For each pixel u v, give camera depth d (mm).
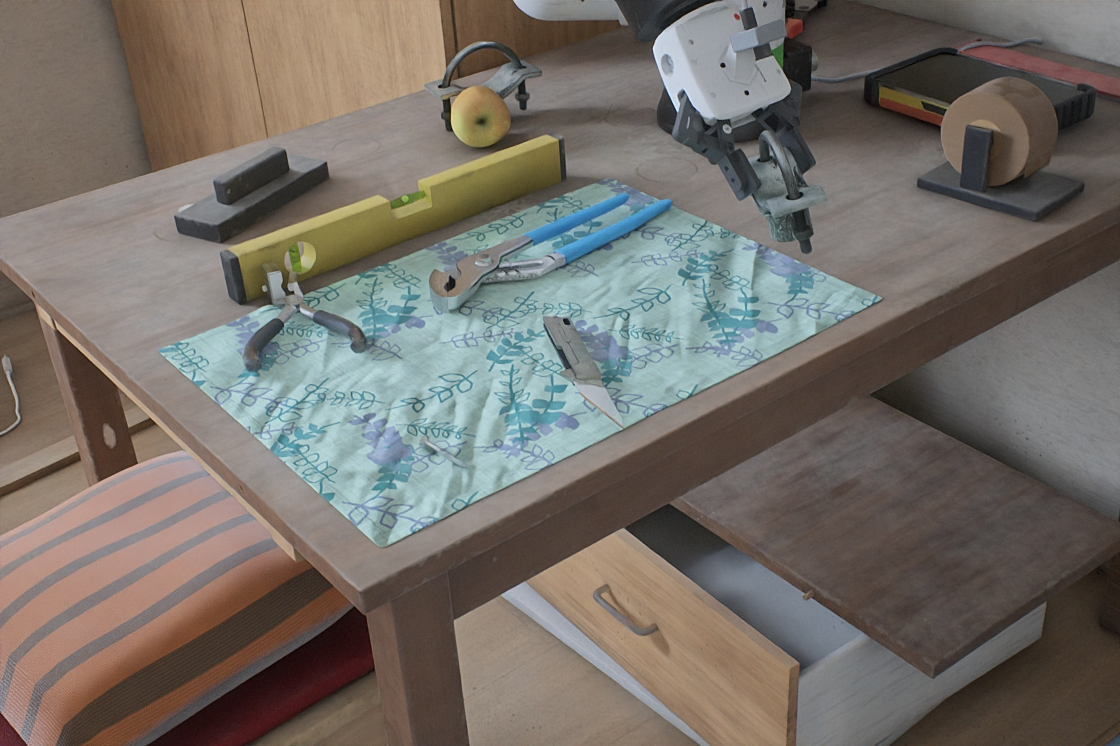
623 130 1640
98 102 2877
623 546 1789
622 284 1312
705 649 1708
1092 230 1380
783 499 1855
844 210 1421
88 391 1589
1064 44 1792
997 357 2071
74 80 2830
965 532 1780
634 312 1265
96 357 1290
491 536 1018
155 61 2709
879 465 1912
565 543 1135
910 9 1962
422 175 1563
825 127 1609
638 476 1160
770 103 1282
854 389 1307
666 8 1265
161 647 1200
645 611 1800
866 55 1804
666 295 1288
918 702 1785
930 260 1317
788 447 1959
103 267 1411
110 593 1246
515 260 1368
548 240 1401
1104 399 1948
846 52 1818
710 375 1165
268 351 1244
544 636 1997
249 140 2490
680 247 1370
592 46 1903
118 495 1371
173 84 2680
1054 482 2075
